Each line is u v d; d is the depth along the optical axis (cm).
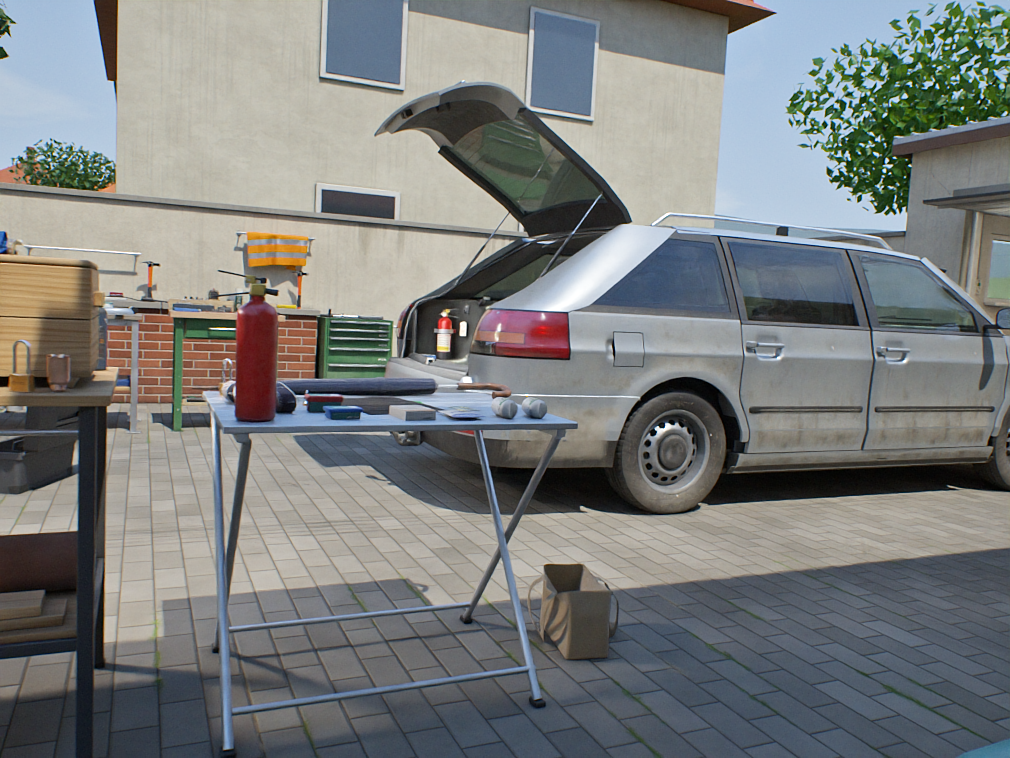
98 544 203.9
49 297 156.1
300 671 210.5
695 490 401.5
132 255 702.2
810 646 244.5
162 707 188.7
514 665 220.7
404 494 410.4
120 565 283.4
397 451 527.3
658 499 392.7
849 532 382.0
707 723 194.7
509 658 225.0
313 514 363.4
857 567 327.2
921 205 809.3
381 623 244.7
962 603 290.6
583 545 337.6
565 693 206.2
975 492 493.6
